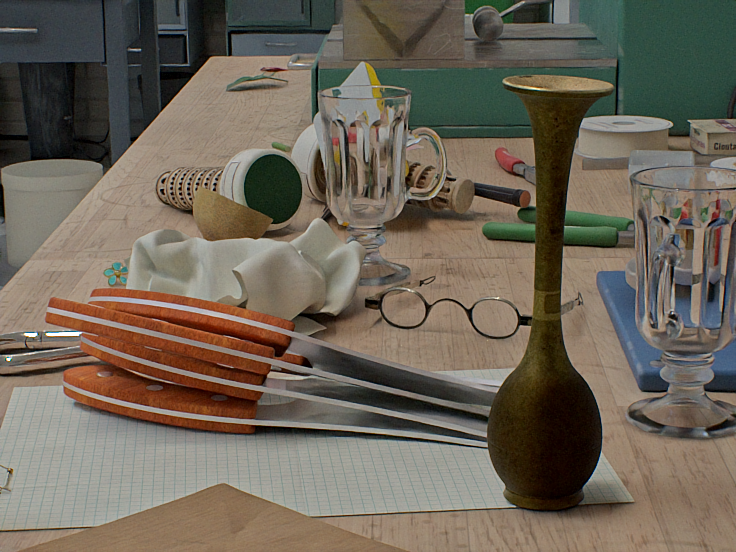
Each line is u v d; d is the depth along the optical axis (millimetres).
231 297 1077
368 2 1734
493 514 789
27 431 903
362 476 835
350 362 902
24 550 747
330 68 1751
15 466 853
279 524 774
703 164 1607
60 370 1009
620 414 923
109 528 772
